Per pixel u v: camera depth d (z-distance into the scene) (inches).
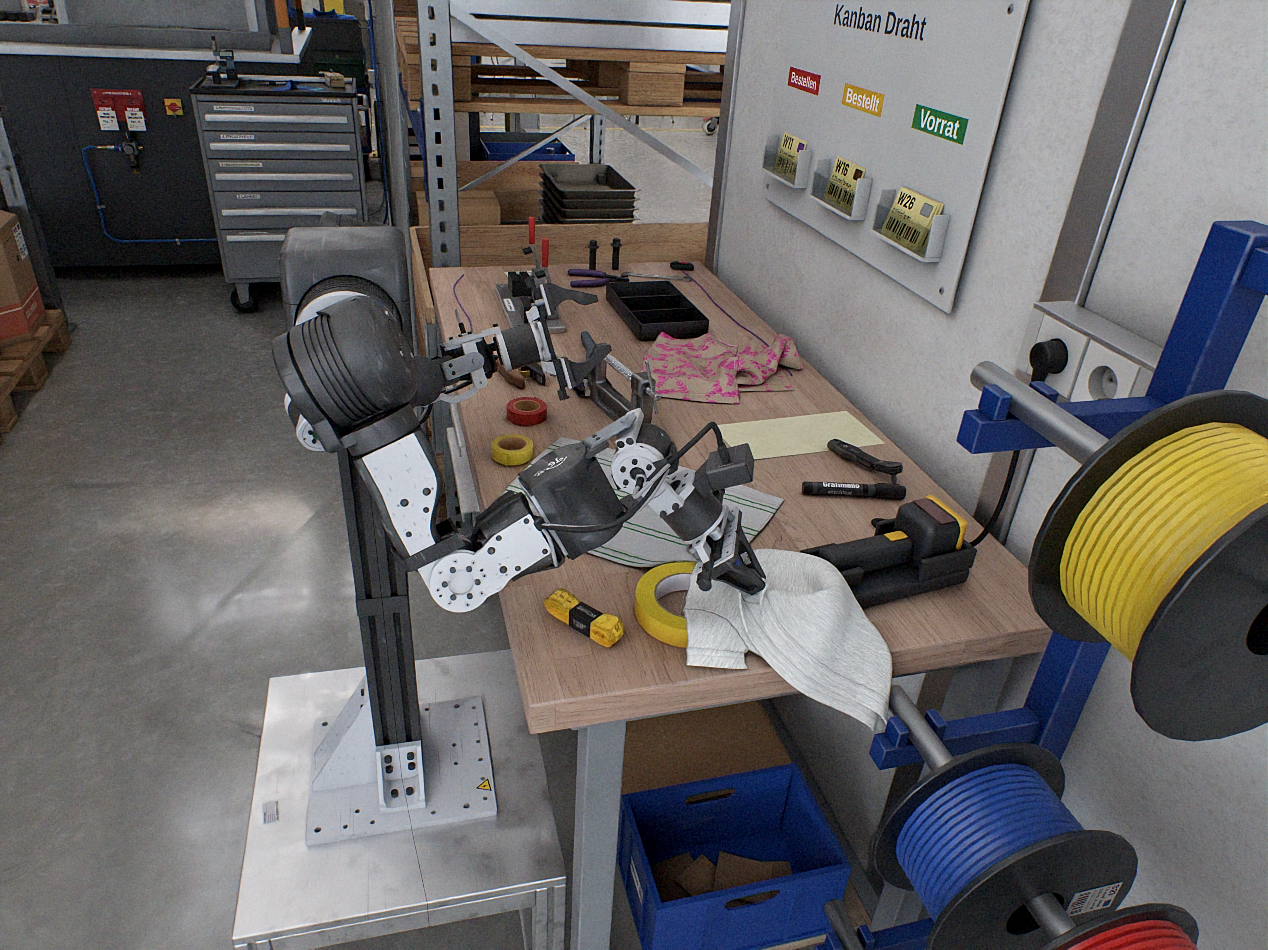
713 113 88.41
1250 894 34.02
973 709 43.36
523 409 54.18
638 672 35.08
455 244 83.16
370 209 222.98
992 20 42.78
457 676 56.63
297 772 49.43
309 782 48.89
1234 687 20.98
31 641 83.38
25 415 120.92
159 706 77.38
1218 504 19.47
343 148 145.35
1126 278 37.17
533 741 52.36
